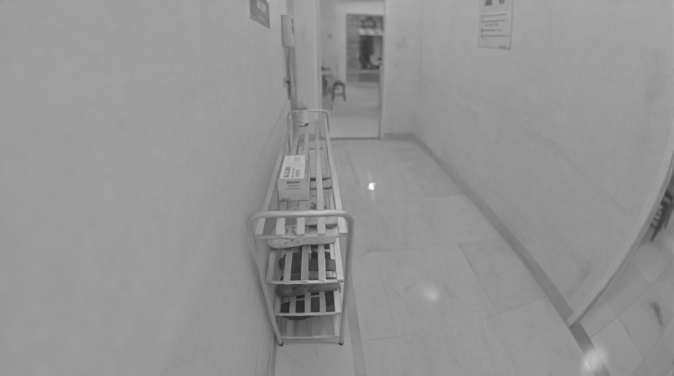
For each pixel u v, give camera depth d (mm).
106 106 192
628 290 795
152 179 282
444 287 1244
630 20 368
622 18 409
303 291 926
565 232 970
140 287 234
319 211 637
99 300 165
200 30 392
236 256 612
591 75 713
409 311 1135
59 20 108
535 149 1225
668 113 304
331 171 990
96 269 171
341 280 764
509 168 1496
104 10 159
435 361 873
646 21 280
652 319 490
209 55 447
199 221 418
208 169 467
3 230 77
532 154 1255
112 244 199
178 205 347
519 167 1389
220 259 502
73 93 146
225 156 566
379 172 2523
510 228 1477
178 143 350
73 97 146
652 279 729
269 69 1130
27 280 91
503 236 1543
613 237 636
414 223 1777
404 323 1076
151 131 278
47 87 115
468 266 1359
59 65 123
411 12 2593
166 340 261
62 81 130
